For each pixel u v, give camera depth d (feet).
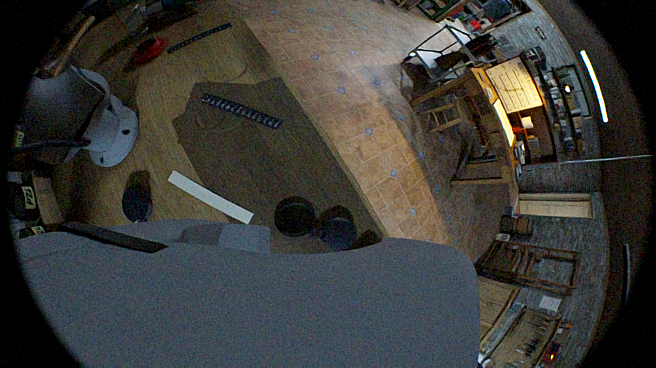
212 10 0.559
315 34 3.944
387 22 5.229
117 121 0.392
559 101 4.234
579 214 5.169
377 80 4.649
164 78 0.528
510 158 3.256
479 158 5.859
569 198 5.883
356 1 4.709
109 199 0.437
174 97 0.564
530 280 4.426
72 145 0.186
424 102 5.405
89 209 0.372
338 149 4.097
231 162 0.681
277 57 3.556
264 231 0.309
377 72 4.677
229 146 0.677
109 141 0.375
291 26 3.662
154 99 0.521
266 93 0.733
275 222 0.727
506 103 3.283
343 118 4.170
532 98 2.485
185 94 0.585
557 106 4.556
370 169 4.400
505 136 3.153
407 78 5.184
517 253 5.873
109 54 0.312
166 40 0.485
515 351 2.081
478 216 6.697
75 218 0.315
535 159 3.344
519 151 3.345
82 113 0.184
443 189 5.530
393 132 4.737
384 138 4.604
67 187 0.291
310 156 0.808
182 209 0.595
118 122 0.400
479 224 6.767
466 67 7.764
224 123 0.666
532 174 8.678
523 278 4.875
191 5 0.430
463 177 6.120
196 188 0.620
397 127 4.807
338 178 0.855
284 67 3.630
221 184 0.664
